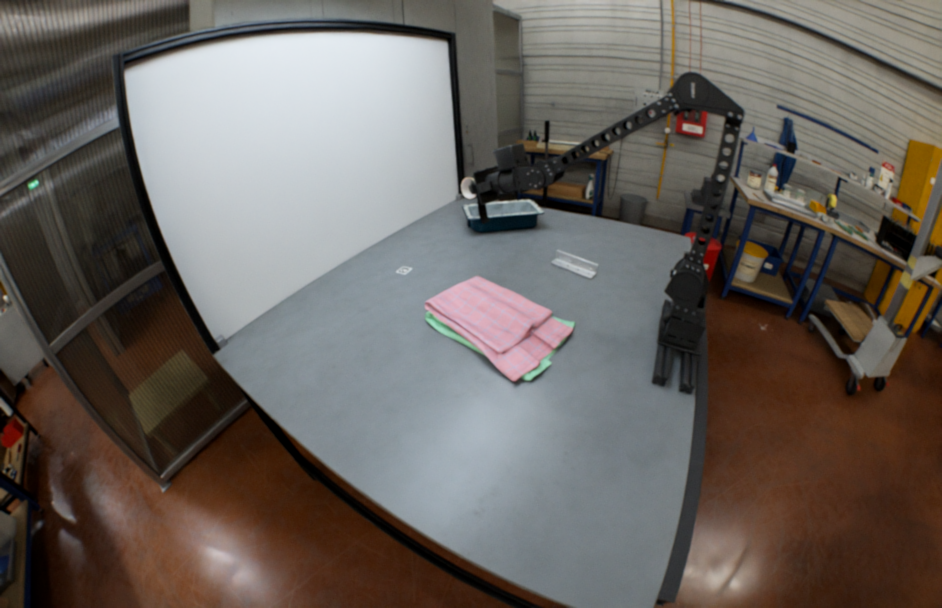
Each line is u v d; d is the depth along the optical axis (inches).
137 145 18.12
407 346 31.13
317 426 23.60
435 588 35.28
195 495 42.97
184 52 17.97
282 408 24.99
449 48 50.80
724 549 32.92
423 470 20.61
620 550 15.02
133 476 42.05
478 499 18.77
